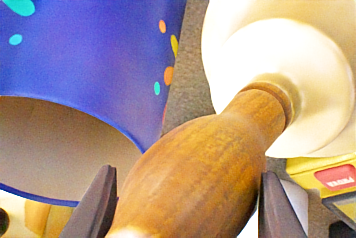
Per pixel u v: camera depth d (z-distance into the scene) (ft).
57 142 1.030
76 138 1.037
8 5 0.855
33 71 0.782
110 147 1.015
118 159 0.993
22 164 0.994
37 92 0.767
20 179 0.983
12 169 0.983
